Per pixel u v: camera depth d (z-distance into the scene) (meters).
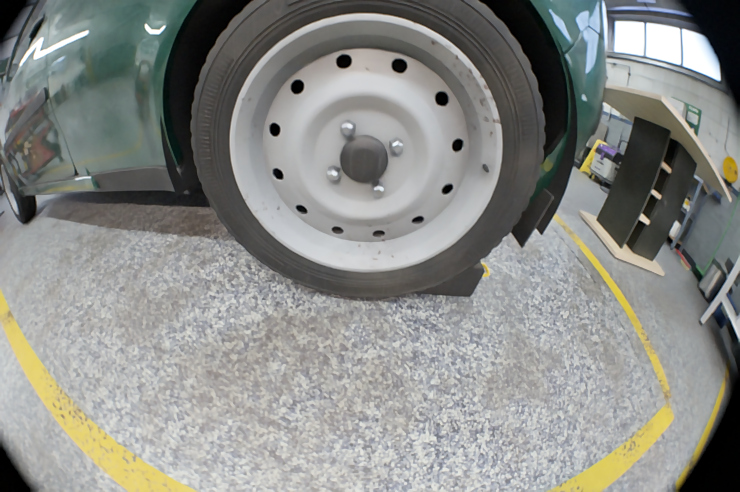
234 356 0.369
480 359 0.396
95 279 0.427
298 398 0.328
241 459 0.232
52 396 0.144
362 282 0.453
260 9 0.189
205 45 0.268
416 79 0.273
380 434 0.290
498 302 0.516
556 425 0.260
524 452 0.236
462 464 0.242
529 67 0.210
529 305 0.508
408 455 0.262
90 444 0.134
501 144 0.280
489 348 0.415
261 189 0.378
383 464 0.251
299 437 0.277
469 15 0.178
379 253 0.441
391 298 0.514
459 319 0.475
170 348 0.350
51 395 0.144
